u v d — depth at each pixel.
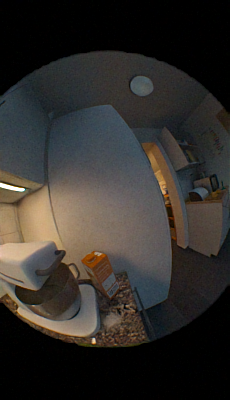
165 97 0.354
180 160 0.776
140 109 0.647
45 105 0.309
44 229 0.328
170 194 1.084
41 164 0.312
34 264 0.081
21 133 0.148
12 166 0.138
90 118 0.400
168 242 0.331
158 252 0.326
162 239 0.333
